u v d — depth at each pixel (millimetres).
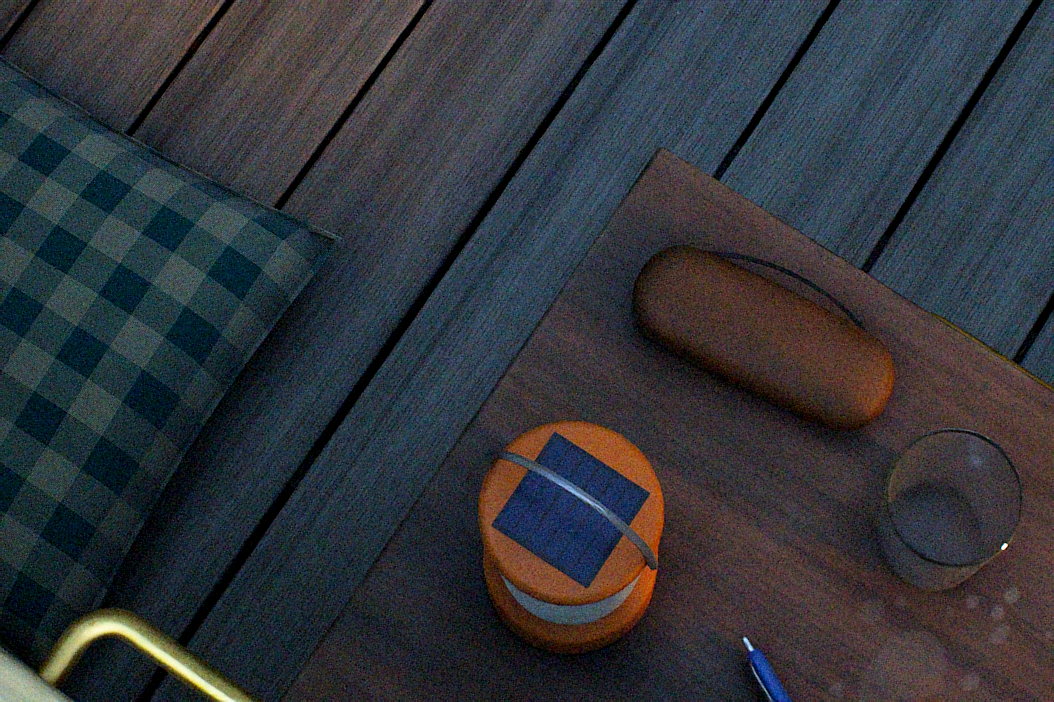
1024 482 1401
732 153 2069
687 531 1396
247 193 2057
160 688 1940
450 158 2063
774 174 2054
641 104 2074
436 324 2022
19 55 2097
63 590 1868
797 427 1413
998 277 2026
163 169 1967
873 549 1392
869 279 1437
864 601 1383
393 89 2081
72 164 1934
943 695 1367
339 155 2065
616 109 2073
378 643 1381
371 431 1997
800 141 2062
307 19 2101
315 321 2024
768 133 2065
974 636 1377
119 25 2103
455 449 1412
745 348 1388
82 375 1875
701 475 1406
